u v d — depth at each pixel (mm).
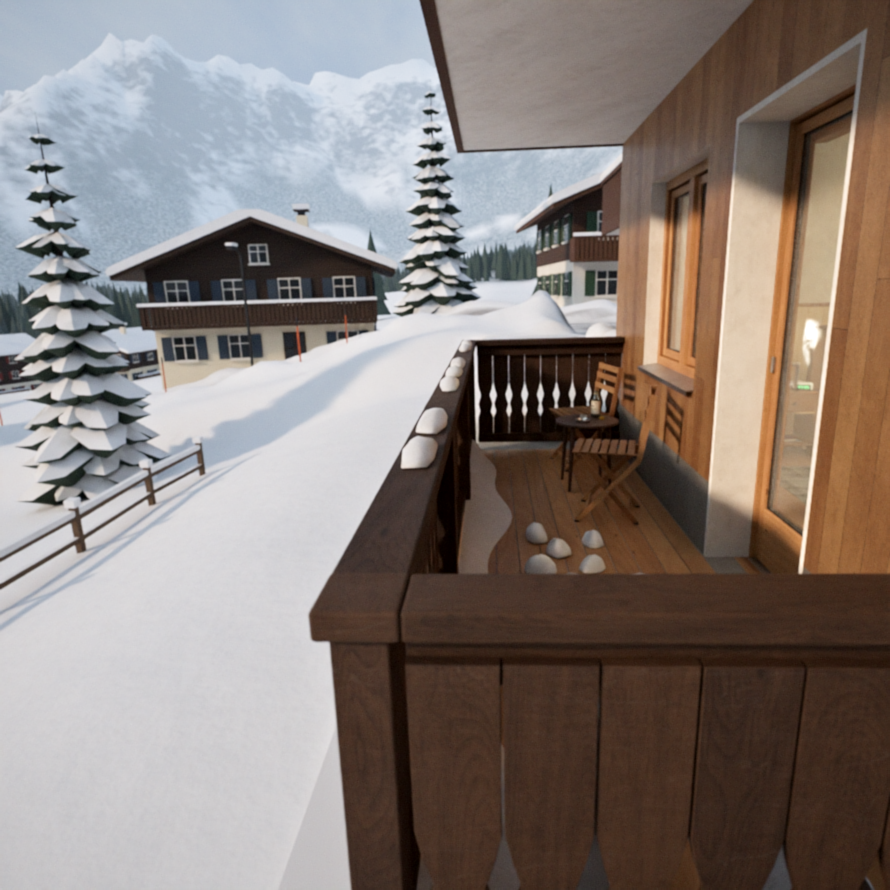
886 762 896
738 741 901
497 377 5576
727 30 2970
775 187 2910
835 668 864
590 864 1391
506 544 3621
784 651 886
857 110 1932
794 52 2324
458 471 4095
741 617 839
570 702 901
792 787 919
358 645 906
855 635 836
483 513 3958
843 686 870
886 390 1809
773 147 2869
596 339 5351
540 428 5680
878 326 1842
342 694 928
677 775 921
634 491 4484
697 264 3845
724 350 3107
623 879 974
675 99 3810
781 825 933
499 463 5302
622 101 4090
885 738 886
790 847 942
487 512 3994
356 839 994
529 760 930
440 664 899
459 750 932
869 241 1880
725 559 3353
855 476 1969
